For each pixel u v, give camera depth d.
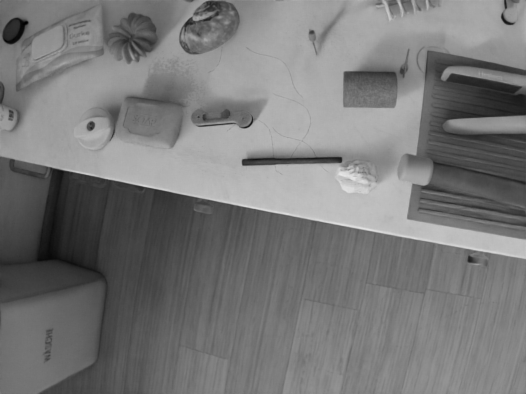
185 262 1.273
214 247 1.260
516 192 0.375
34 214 1.274
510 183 0.377
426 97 0.448
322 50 0.477
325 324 1.180
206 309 1.247
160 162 0.500
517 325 1.076
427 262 1.145
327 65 0.475
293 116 0.476
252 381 1.201
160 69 0.513
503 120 0.399
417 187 0.441
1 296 0.837
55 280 1.086
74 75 0.539
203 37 0.455
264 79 0.487
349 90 0.425
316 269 1.200
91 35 0.510
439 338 1.116
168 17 0.519
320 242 1.205
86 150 0.522
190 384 1.234
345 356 1.160
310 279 1.200
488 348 1.086
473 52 0.445
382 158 0.454
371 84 0.419
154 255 1.293
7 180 1.118
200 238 1.271
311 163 0.462
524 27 0.435
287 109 0.478
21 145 0.546
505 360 1.071
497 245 0.422
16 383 0.867
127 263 1.308
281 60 0.485
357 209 0.453
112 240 1.325
